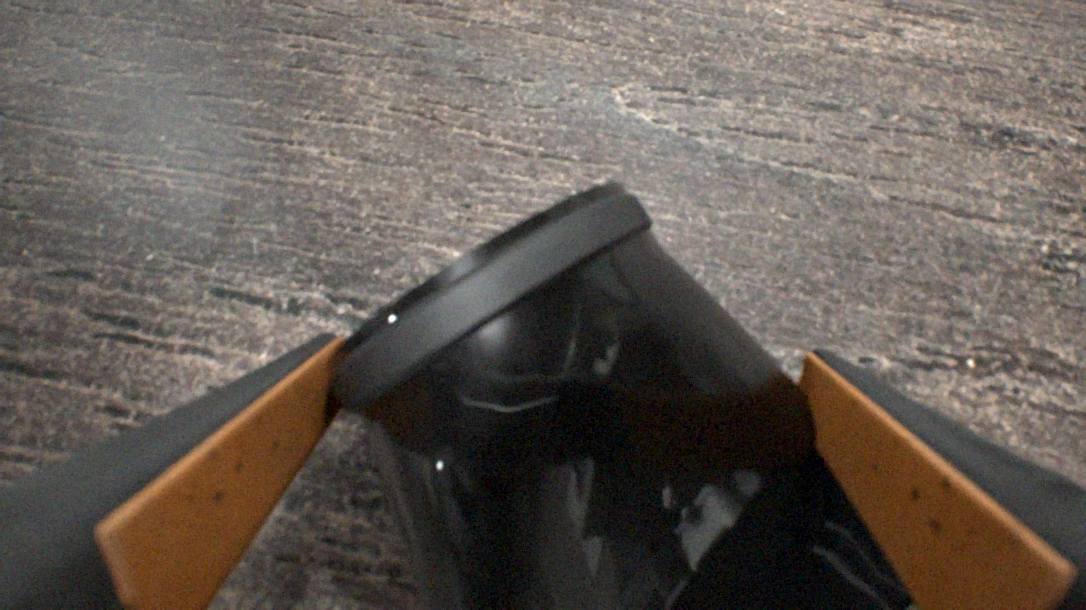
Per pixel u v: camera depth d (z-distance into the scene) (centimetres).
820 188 14.6
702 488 7.9
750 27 16.8
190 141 14.6
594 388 7.1
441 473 7.1
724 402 8.0
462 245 13.6
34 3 16.5
